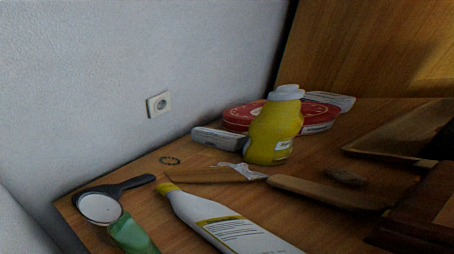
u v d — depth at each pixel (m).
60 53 0.289
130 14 0.301
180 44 0.362
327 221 0.211
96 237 0.293
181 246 0.239
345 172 0.240
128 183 0.367
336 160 0.275
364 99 0.373
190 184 0.326
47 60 0.287
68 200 0.398
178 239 0.249
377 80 0.381
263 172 0.298
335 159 0.277
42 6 0.253
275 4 0.404
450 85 0.327
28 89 0.297
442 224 0.147
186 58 0.383
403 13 0.323
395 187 0.219
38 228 0.391
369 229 0.193
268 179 0.264
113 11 0.289
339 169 0.247
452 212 0.151
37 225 0.407
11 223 0.224
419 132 0.267
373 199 0.199
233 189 0.289
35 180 0.386
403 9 0.321
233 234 0.206
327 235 0.200
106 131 0.395
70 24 0.276
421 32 0.320
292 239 0.207
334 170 0.249
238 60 0.442
